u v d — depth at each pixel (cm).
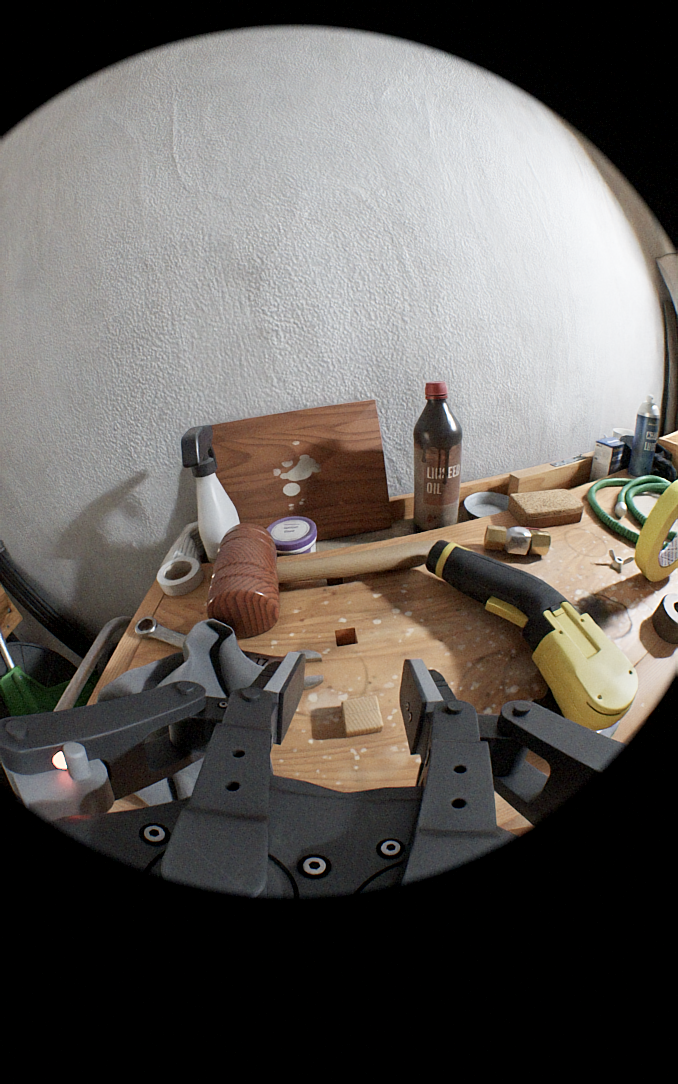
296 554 37.9
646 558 12.5
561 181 26.1
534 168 26.6
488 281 38.7
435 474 36.4
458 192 32.7
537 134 21.1
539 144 22.5
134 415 46.5
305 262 38.7
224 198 34.3
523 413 46.5
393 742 12.4
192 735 5.1
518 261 36.5
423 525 40.2
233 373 44.5
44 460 48.8
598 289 35.5
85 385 44.2
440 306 40.6
